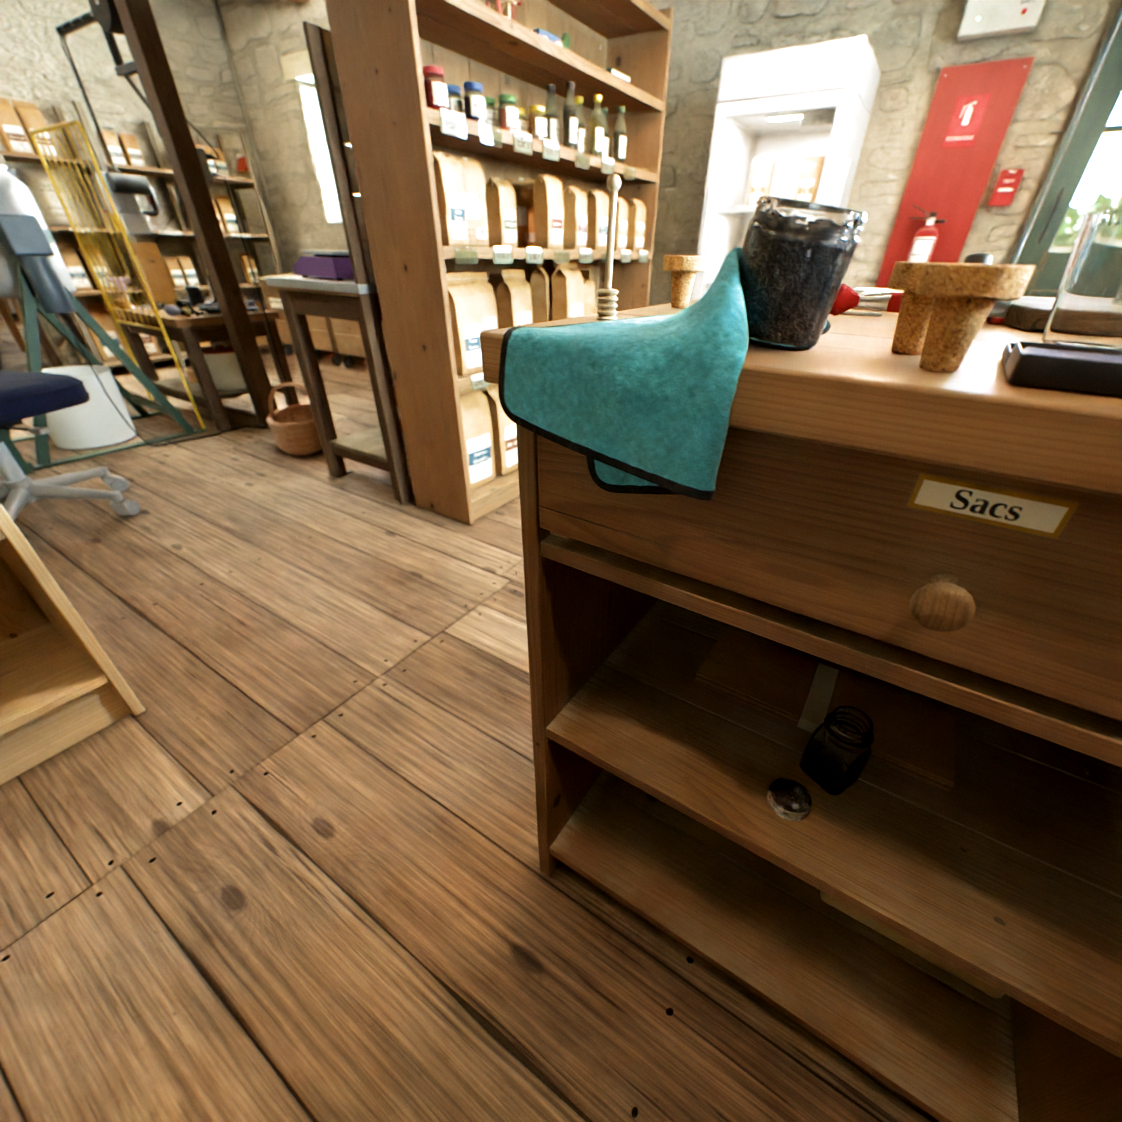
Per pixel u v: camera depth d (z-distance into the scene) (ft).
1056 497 0.898
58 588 3.320
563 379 1.195
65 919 2.774
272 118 14.891
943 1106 2.003
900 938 2.446
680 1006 2.510
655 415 1.095
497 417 6.968
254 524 6.712
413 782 3.534
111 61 12.813
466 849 3.143
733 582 1.347
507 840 3.198
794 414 0.980
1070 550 0.923
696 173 9.821
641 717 2.313
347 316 6.251
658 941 2.748
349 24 4.439
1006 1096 2.031
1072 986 1.488
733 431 1.158
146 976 2.566
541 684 2.082
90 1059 2.304
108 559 5.900
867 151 8.387
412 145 4.652
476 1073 2.290
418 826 3.260
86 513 6.873
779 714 2.318
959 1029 2.205
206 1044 2.352
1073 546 0.918
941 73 7.500
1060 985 1.489
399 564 5.949
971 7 6.936
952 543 1.022
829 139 7.093
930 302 1.054
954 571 1.043
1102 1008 1.445
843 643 1.285
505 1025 2.439
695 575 1.404
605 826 2.949
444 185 4.947
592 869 2.742
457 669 4.486
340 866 3.041
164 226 14.632
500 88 6.226
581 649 2.317
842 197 8.174
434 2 4.456
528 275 7.675
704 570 1.380
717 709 2.365
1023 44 7.044
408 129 4.599
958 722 2.328
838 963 2.401
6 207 7.306
